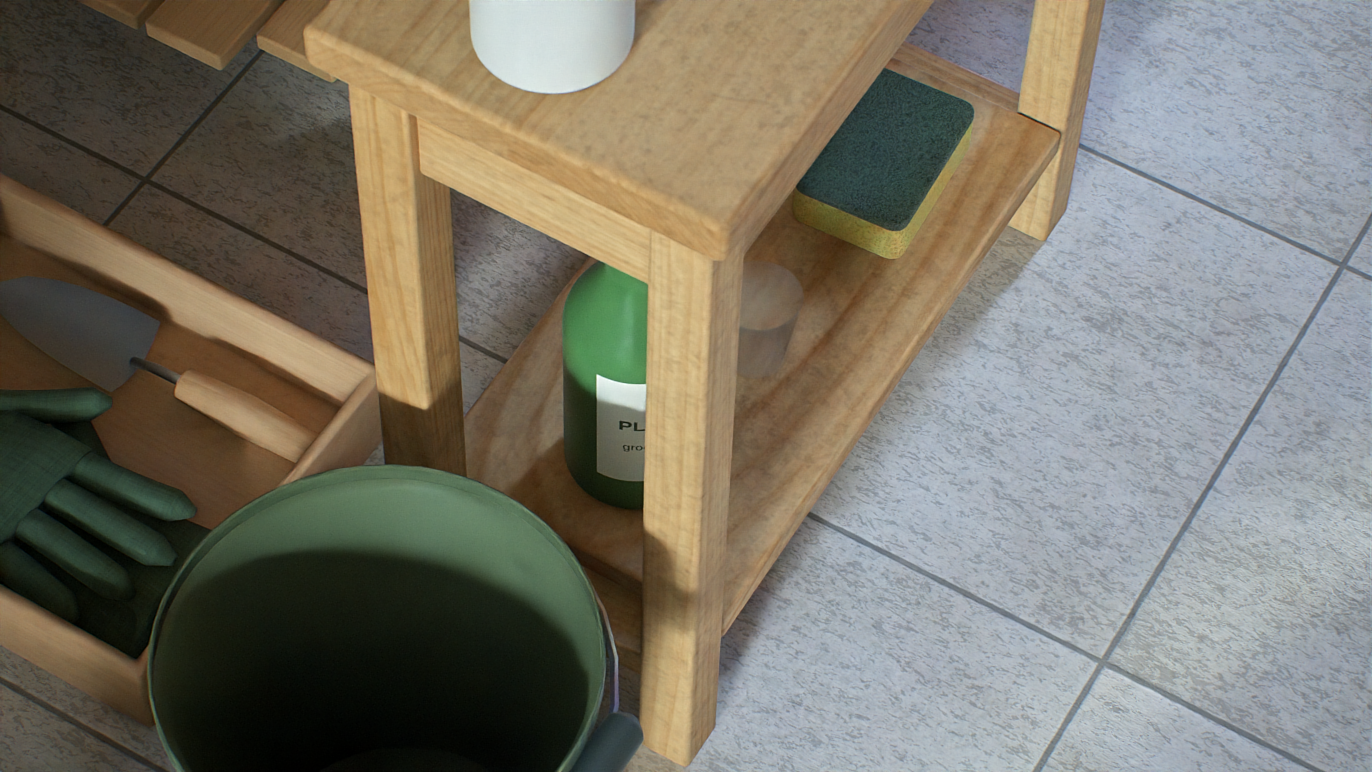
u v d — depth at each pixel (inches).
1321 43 76.20
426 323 57.58
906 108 67.92
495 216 72.62
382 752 64.39
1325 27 76.49
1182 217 73.06
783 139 50.58
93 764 64.35
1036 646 66.44
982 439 69.40
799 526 68.01
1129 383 70.35
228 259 71.74
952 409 69.84
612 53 50.70
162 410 69.06
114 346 69.82
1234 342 71.06
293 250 71.93
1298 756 65.09
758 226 53.38
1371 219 73.15
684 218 49.80
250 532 57.92
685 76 51.27
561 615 58.33
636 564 62.71
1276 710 65.70
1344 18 76.67
